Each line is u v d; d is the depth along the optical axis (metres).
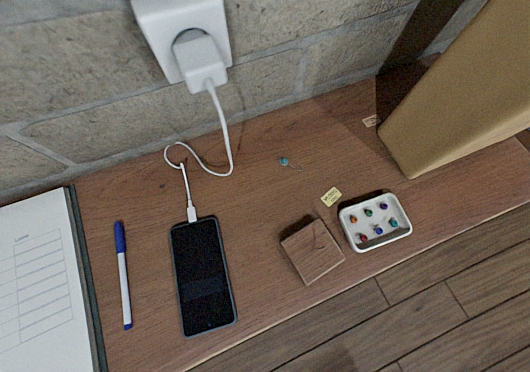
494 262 1.242
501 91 0.237
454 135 0.295
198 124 0.392
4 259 0.335
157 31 0.200
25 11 0.193
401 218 0.375
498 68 0.233
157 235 0.363
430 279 1.204
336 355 1.085
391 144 0.406
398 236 0.357
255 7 0.256
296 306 0.336
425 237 0.373
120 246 0.346
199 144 0.416
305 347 1.091
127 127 0.334
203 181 0.394
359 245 0.363
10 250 0.338
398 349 1.101
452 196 0.397
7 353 0.301
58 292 0.322
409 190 0.399
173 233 0.355
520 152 0.428
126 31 0.227
